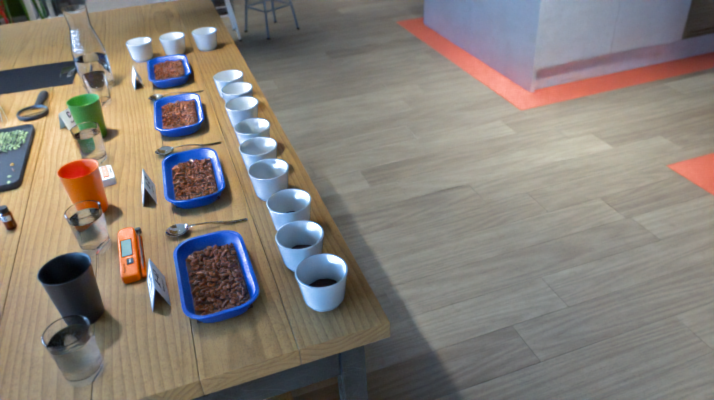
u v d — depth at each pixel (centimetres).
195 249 108.1
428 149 328.5
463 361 203.1
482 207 279.1
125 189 129.6
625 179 292.4
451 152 324.3
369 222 274.0
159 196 126.4
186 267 105.0
